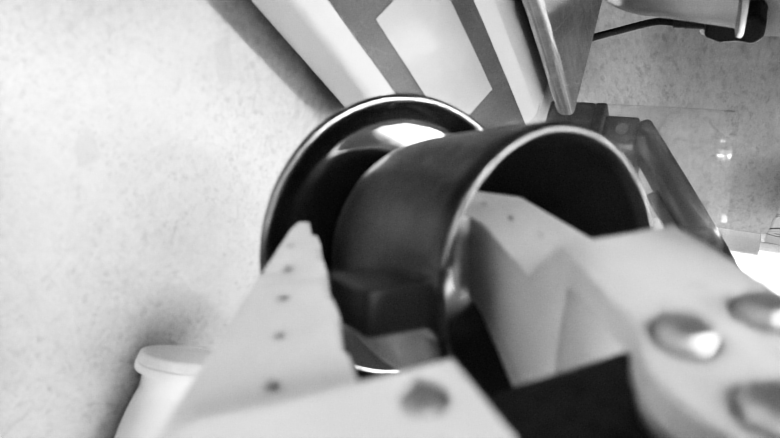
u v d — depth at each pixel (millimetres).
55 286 156
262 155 223
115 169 168
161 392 166
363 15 200
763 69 488
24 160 143
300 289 75
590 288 52
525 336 73
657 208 448
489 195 108
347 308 81
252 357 59
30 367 151
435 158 100
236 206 215
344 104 241
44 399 156
